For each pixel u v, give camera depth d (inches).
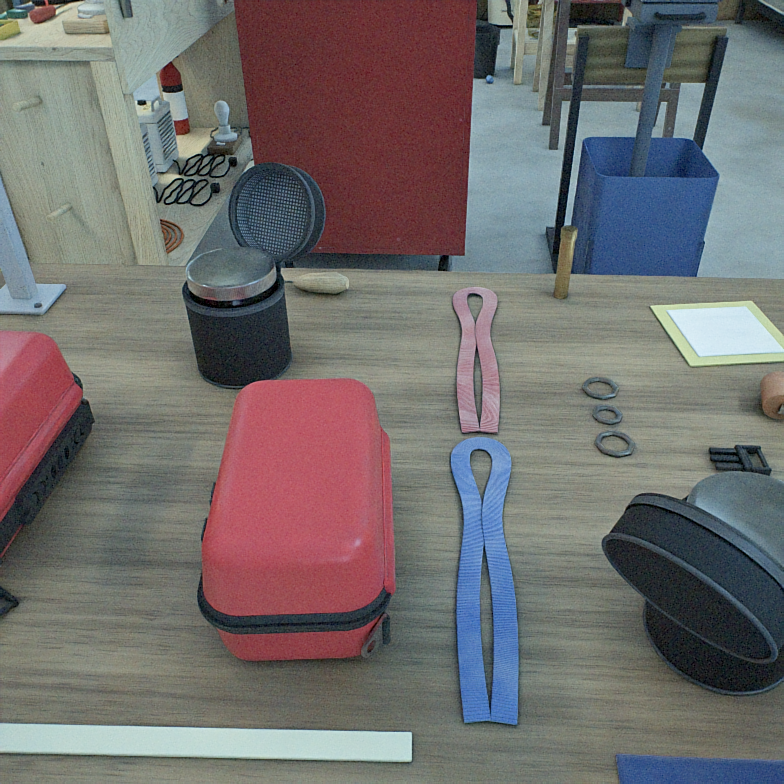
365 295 37.89
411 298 37.61
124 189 72.72
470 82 86.60
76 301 37.65
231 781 18.58
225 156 110.48
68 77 67.49
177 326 35.67
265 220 33.30
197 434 29.27
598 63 93.86
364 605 19.33
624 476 27.18
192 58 116.24
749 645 15.64
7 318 36.38
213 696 20.41
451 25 83.14
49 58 65.85
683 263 92.25
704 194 86.93
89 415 28.44
